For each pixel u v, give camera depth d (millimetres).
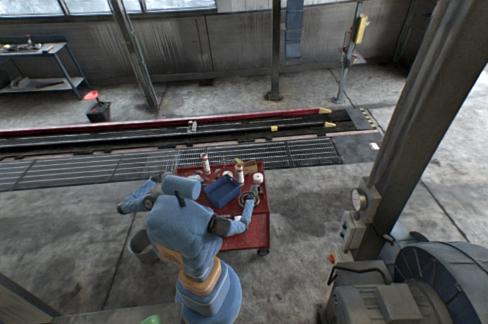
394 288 1129
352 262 1507
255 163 2518
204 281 1976
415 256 1256
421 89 850
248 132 4171
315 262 2625
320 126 4173
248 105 4857
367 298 1160
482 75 5068
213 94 5231
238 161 3185
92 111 4692
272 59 4507
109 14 4936
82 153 4052
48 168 3905
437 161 3544
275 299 2402
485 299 983
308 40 5399
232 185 2424
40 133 4448
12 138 4407
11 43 5060
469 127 4011
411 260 1302
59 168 3894
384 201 1163
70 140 4291
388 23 5303
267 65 5682
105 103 4825
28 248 2950
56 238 3015
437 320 1108
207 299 2002
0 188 3649
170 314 1557
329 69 5729
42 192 3538
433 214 2966
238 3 4903
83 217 3199
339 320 1213
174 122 4425
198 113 4750
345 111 4469
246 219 1898
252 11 4997
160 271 2651
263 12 5021
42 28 5053
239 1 4884
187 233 1475
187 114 4744
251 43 5367
